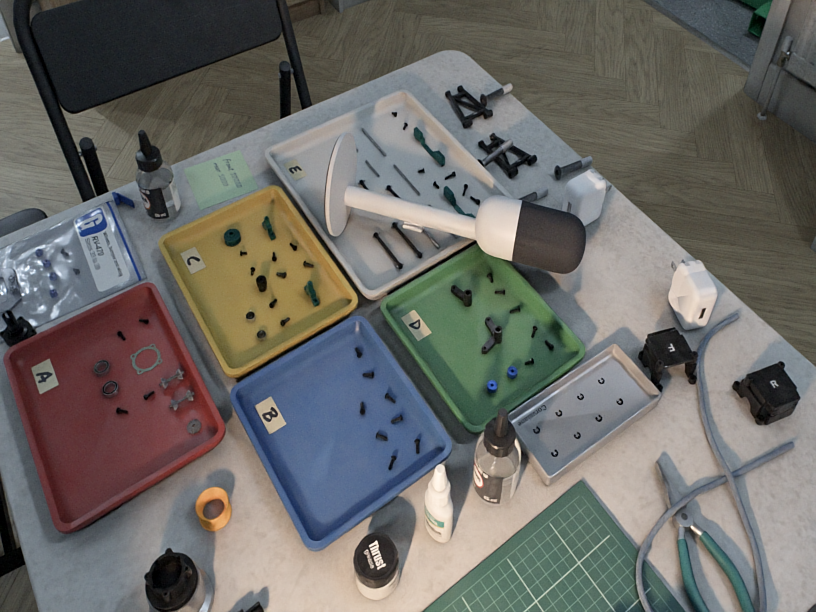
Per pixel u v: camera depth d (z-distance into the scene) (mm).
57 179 2026
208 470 619
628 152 2192
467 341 709
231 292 738
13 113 2202
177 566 528
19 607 1313
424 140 891
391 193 839
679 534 591
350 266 764
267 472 601
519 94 2359
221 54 1173
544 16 2669
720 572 580
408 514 601
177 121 2207
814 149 2232
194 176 851
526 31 2600
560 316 739
